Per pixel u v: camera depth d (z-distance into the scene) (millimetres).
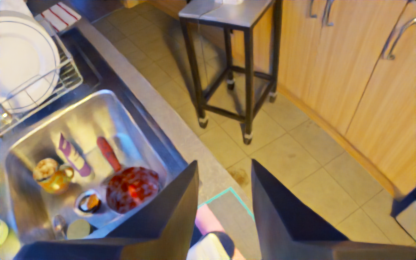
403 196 1182
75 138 854
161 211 89
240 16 989
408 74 827
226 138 1692
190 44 1234
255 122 1690
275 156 1550
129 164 837
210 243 410
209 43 2167
